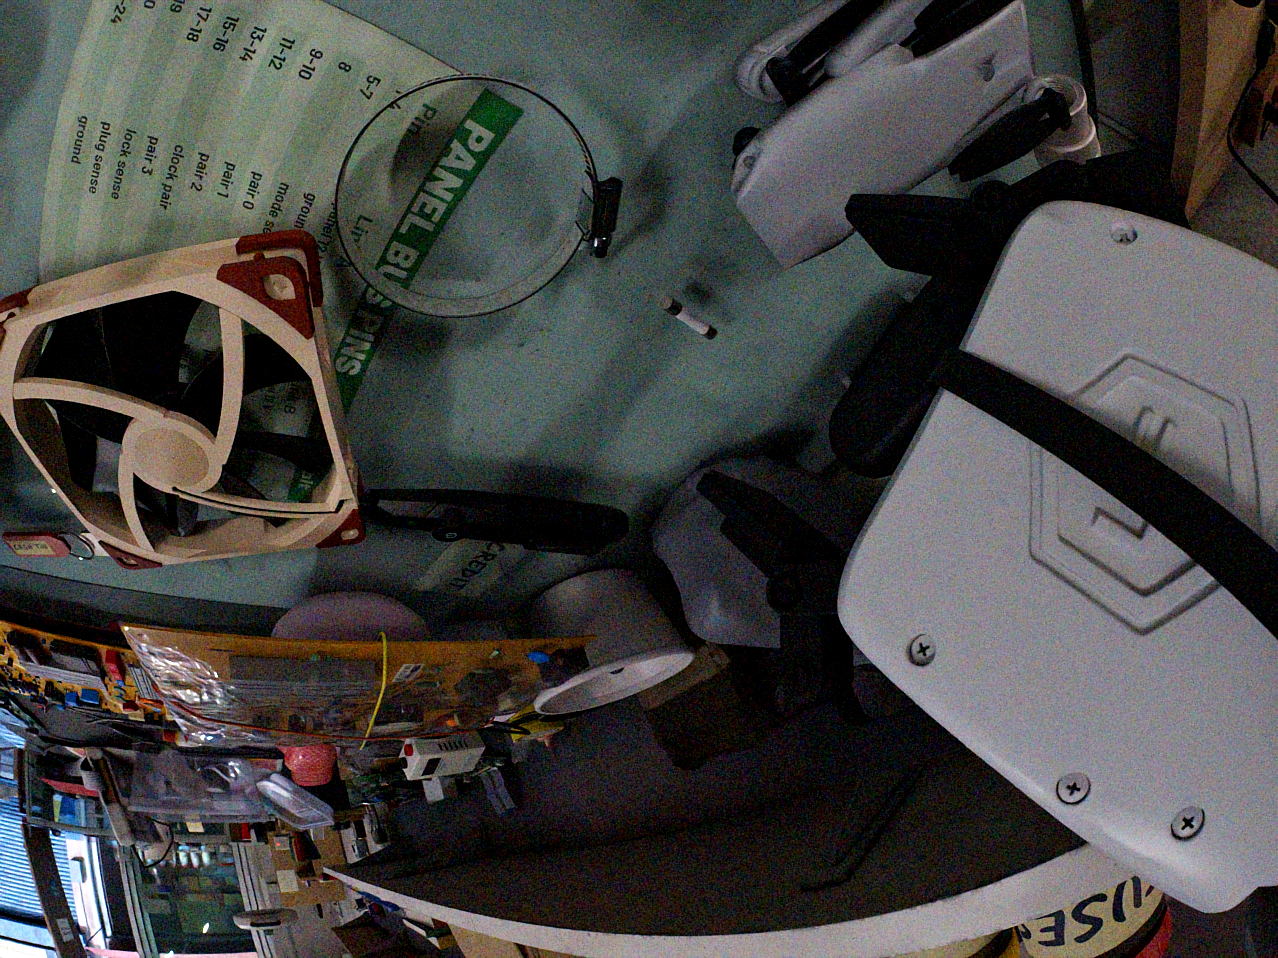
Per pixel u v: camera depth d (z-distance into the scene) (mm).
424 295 146
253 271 93
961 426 69
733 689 372
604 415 248
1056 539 52
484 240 150
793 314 236
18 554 112
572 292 182
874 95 94
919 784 211
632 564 412
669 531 292
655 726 423
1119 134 202
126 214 78
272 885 2348
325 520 179
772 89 110
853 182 118
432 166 122
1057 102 90
